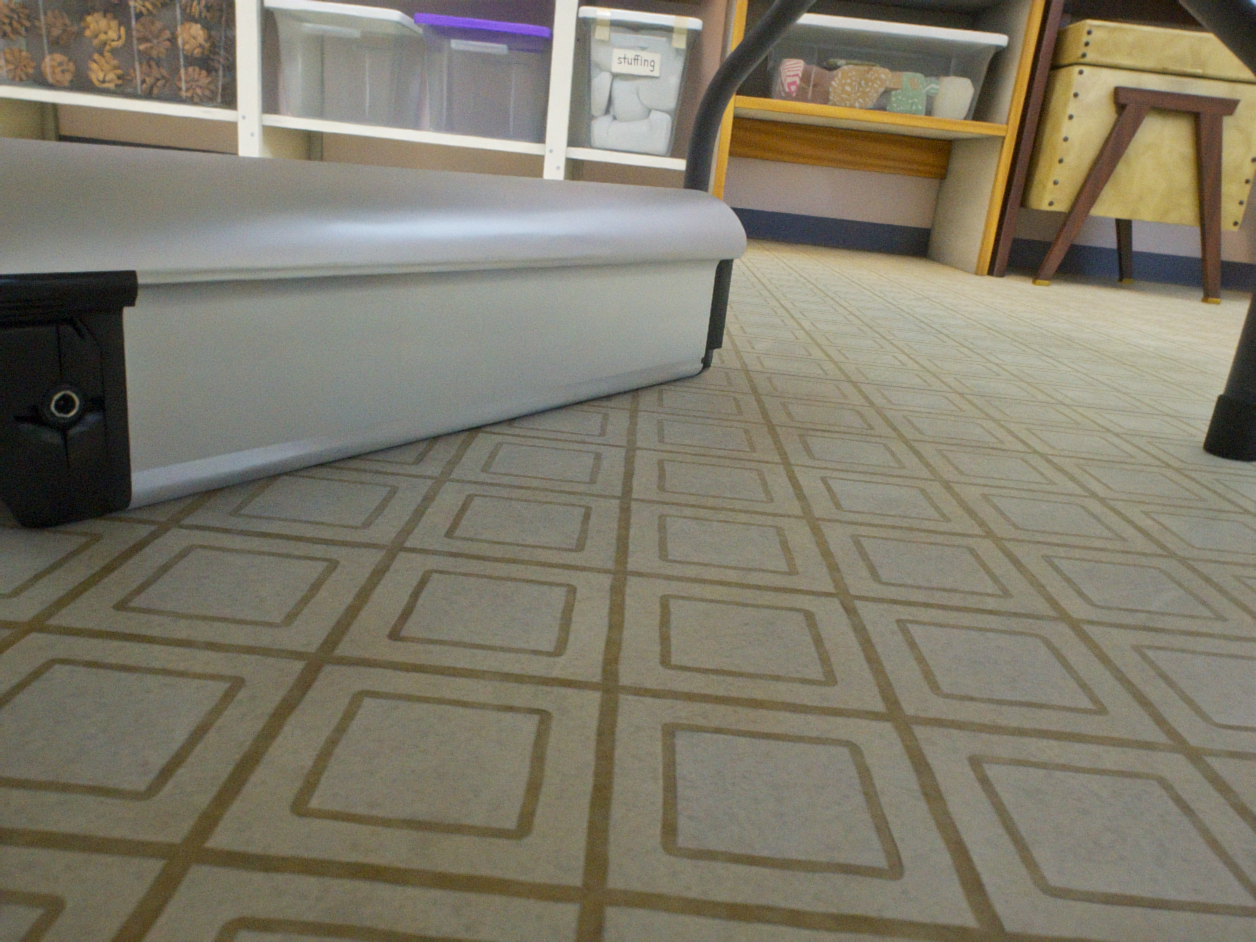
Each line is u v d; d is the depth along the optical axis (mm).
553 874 190
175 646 257
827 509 421
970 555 385
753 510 409
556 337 510
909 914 190
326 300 380
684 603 315
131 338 318
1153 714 276
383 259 389
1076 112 1682
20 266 277
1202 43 1648
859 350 842
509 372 485
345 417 403
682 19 1738
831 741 246
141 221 310
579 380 538
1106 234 2174
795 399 626
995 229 1811
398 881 184
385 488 388
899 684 278
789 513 410
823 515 413
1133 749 257
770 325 930
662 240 564
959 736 254
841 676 279
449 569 321
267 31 2093
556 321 507
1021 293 1560
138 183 316
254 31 1780
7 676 235
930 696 273
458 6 2068
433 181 437
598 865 194
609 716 246
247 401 361
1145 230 2169
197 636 263
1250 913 200
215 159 355
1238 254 2179
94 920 168
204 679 243
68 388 305
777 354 780
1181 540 431
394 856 190
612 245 522
